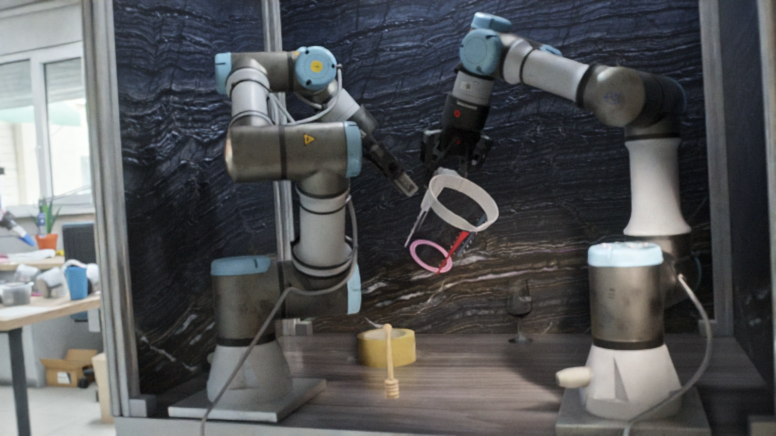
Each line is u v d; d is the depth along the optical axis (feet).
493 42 3.276
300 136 3.052
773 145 2.502
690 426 2.699
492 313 4.843
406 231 5.002
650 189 3.195
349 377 3.955
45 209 15.173
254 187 4.937
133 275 3.670
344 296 3.521
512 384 3.616
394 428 3.065
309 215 3.272
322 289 3.458
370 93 5.032
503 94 4.744
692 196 4.410
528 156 4.714
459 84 3.889
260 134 3.032
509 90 4.730
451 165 4.878
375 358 4.135
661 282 2.917
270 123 3.221
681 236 3.158
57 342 14.047
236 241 4.673
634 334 2.860
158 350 3.834
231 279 3.422
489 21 3.724
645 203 3.213
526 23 4.672
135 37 3.770
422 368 4.053
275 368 3.474
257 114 3.187
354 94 5.070
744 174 3.666
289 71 3.581
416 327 5.016
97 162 3.411
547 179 4.683
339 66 3.720
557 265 4.691
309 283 3.448
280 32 5.209
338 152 3.070
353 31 5.048
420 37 4.899
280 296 3.461
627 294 2.859
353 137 3.089
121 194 3.465
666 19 4.402
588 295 4.639
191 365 4.119
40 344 13.634
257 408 3.307
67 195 14.811
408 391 3.612
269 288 3.453
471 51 3.345
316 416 3.296
